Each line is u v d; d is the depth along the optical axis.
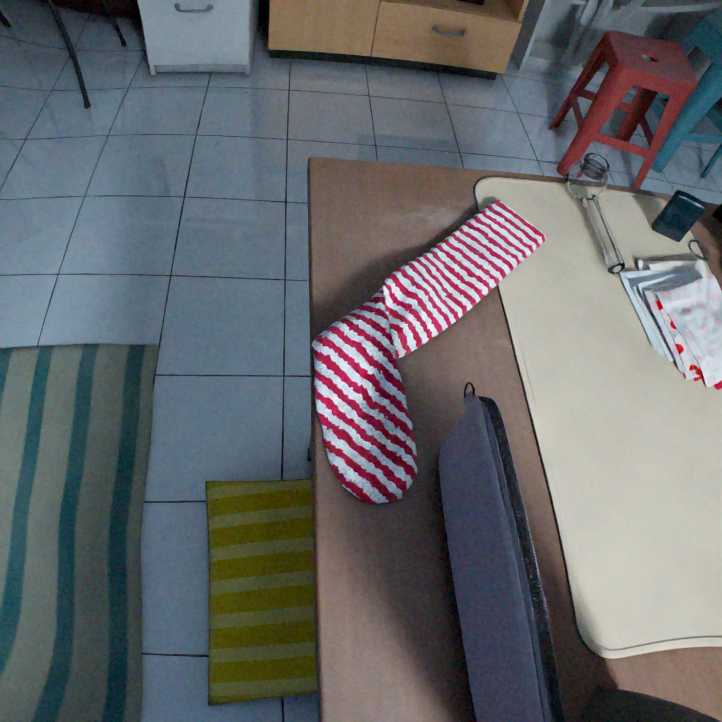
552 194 0.535
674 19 2.115
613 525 0.356
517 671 0.228
